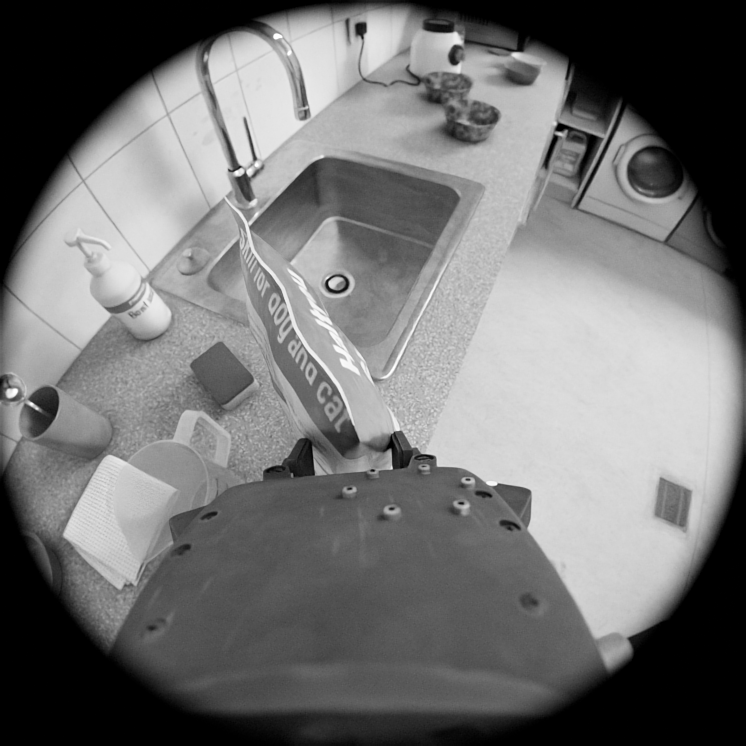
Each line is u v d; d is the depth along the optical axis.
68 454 0.462
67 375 0.523
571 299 1.686
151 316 0.513
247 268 0.212
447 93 0.835
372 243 0.863
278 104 0.730
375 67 1.015
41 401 0.403
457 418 1.424
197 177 0.630
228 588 0.060
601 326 1.611
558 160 1.901
